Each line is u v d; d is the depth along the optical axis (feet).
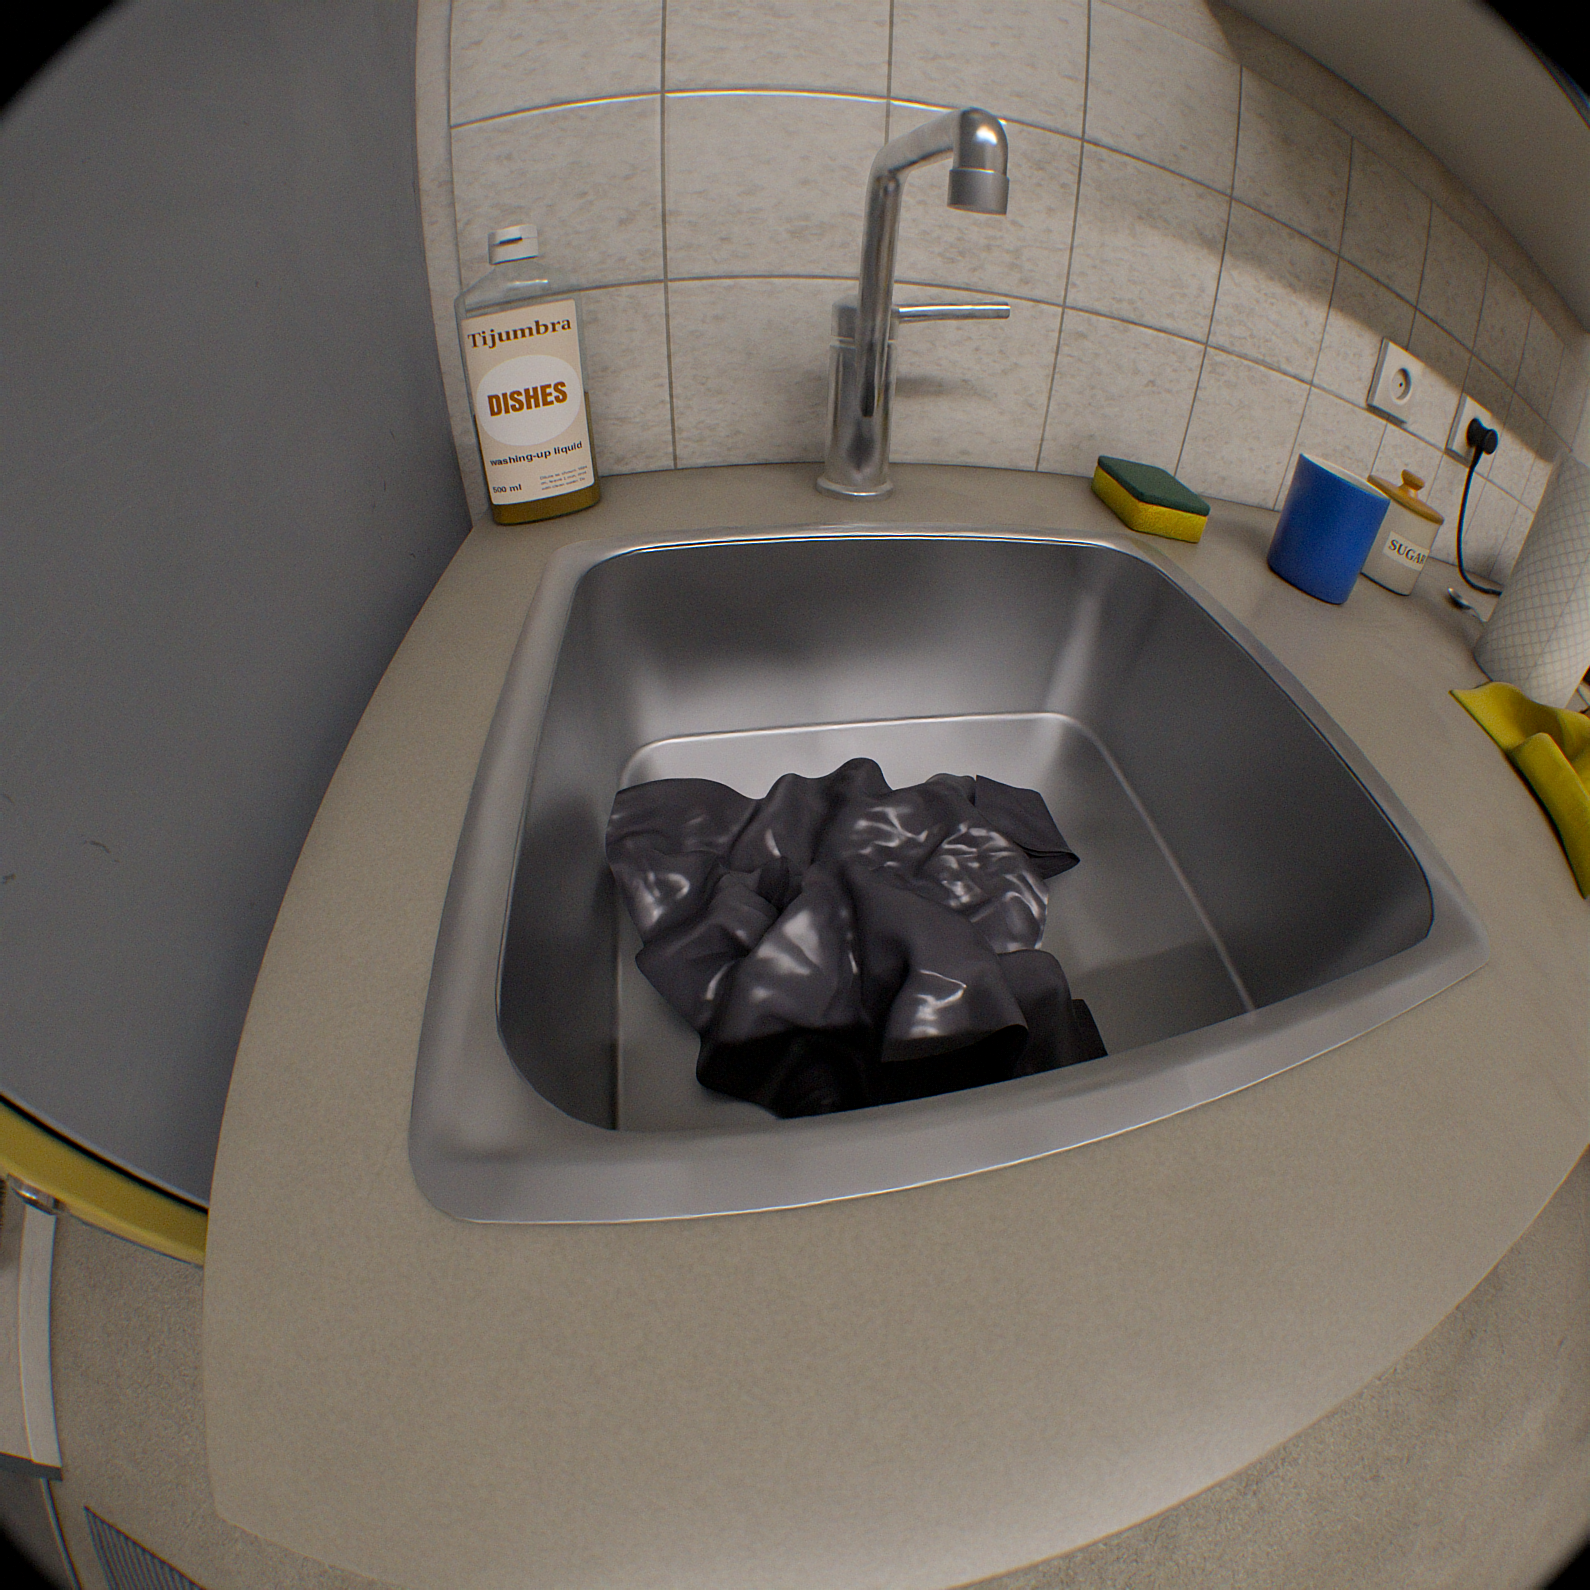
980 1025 0.732
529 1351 0.338
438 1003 0.520
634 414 1.365
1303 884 0.901
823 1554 0.244
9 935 0.247
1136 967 1.103
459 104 0.671
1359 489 0.990
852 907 0.919
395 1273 0.361
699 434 1.433
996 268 1.170
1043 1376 0.332
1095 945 1.137
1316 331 1.215
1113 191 0.986
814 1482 0.285
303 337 0.621
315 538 0.773
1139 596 1.265
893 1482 0.284
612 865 1.098
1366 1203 0.380
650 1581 0.220
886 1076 0.786
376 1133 0.437
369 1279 0.352
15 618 0.249
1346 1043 0.494
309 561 0.764
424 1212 0.399
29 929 0.272
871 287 0.973
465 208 0.884
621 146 0.859
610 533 1.207
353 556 0.900
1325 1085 0.467
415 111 0.651
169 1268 2.053
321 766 0.820
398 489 1.048
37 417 0.207
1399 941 0.659
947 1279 0.390
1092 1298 0.370
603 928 1.063
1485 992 0.510
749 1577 0.228
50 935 0.297
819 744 1.496
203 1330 0.274
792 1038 0.961
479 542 1.213
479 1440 0.282
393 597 1.066
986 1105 0.477
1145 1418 0.296
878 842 1.147
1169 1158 0.441
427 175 0.802
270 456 0.620
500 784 0.708
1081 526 1.329
